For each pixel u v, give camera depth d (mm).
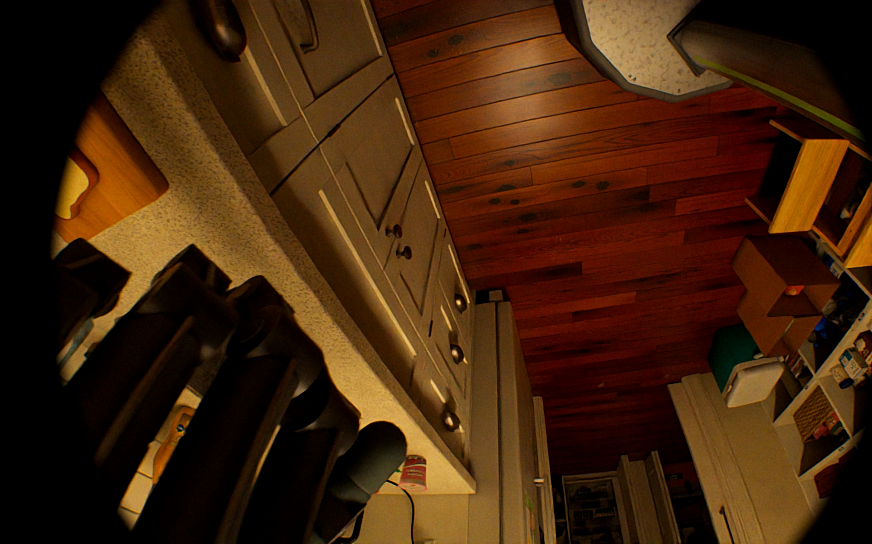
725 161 1164
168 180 306
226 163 301
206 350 68
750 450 1716
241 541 66
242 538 67
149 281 409
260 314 90
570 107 1081
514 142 1173
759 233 1370
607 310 1738
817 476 1399
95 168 268
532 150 1190
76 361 521
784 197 1016
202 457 59
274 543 68
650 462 3076
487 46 966
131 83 238
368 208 680
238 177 315
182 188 312
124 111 254
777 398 1846
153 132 270
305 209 462
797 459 1570
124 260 383
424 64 1007
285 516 74
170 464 57
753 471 1633
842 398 1260
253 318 89
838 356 1246
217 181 308
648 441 2924
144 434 53
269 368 78
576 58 978
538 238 1450
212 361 674
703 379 2115
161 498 52
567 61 984
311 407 94
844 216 1163
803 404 1535
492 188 1299
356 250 592
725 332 1777
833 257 1207
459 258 1538
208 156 290
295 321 97
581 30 725
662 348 1952
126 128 262
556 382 2222
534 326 1839
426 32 943
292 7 478
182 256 87
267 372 77
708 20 612
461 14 907
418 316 845
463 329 1295
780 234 1365
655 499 2949
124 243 363
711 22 601
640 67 766
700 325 1804
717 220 1341
